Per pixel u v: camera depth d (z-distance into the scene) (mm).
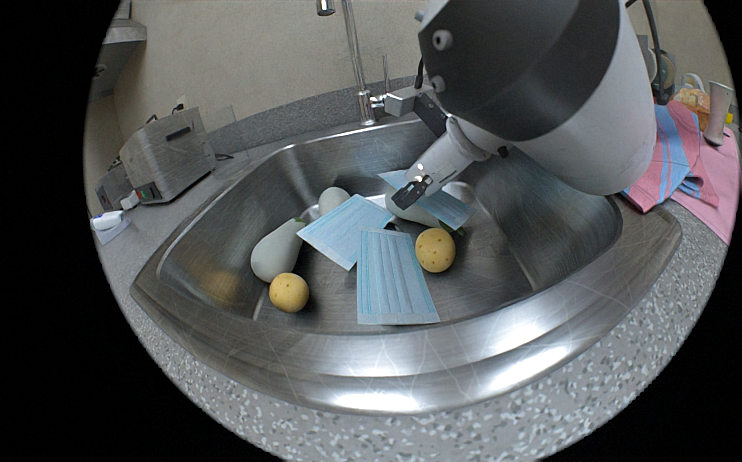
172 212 161
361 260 228
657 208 67
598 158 61
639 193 83
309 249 312
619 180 70
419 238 258
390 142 415
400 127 407
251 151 434
